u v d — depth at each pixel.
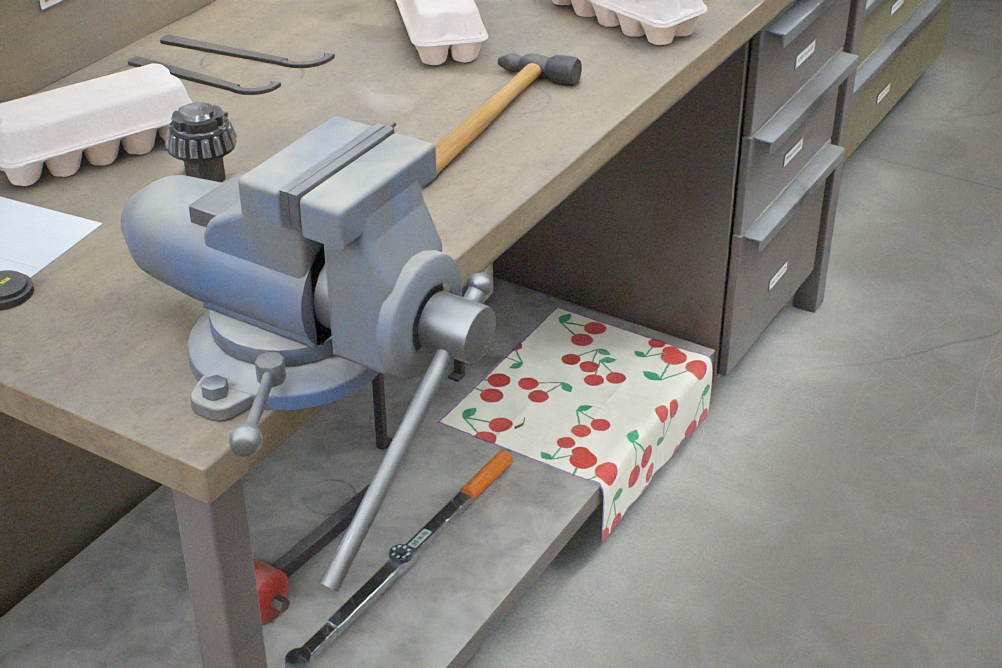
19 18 1.913
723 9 2.198
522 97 1.960
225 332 1.427
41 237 1.670
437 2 2.017
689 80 2.064
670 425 2.610
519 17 2.176
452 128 1.887
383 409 2.447
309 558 2.247
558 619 2.419
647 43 2.099
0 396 1.465
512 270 2.899
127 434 1.382
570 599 2.455
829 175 2.956
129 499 2.447
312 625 2.164
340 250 1.312
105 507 2.399
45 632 2.155
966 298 3.187
